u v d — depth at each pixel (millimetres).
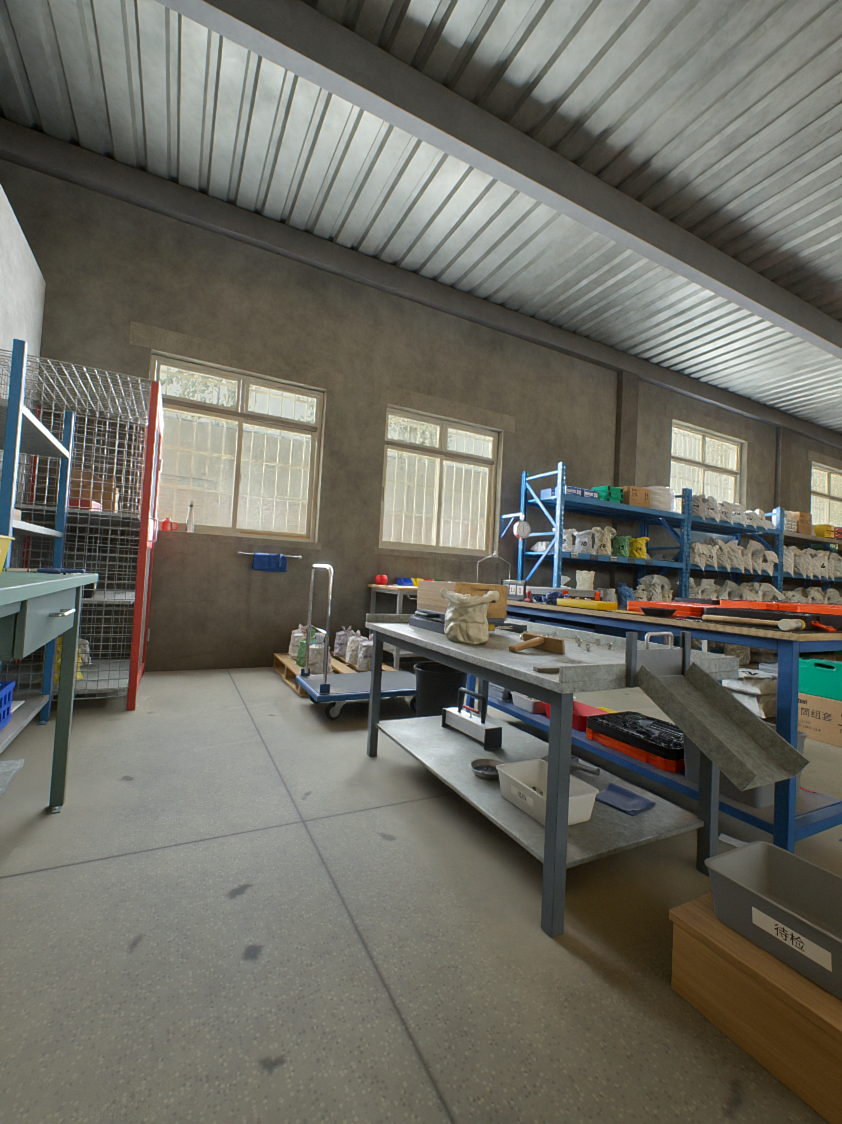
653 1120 768
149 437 2763
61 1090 765
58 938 1069
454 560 4950
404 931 1146
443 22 2550
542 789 1606
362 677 3122
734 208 3658
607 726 2068
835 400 7141
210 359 3895
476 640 1688
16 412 1693
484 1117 760
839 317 5005
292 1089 785
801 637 1396
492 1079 818
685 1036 916
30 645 1104
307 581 4250
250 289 4048
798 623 1464
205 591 3870
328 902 1232
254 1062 825
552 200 3326
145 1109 745
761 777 1038
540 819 1379
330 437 4356
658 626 1826
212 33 2678
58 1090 765
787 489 7753
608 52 2635
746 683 3218
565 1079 825
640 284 4638
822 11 2427
